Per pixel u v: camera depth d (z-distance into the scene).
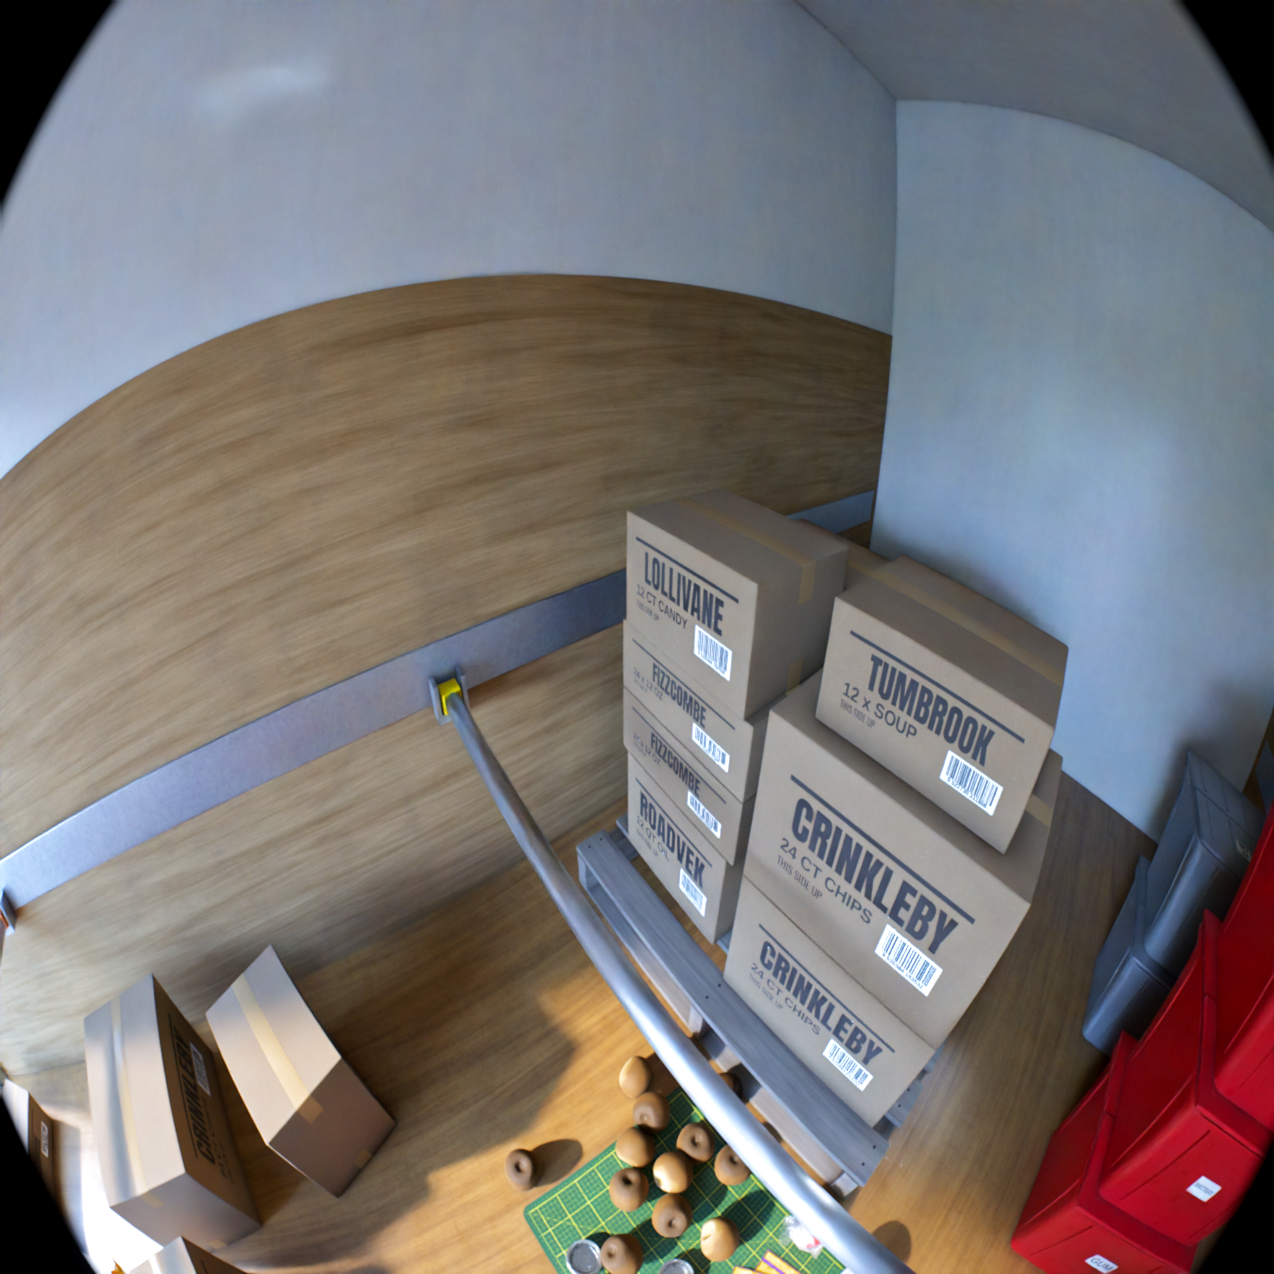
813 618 0.882
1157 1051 0.367
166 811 0.662
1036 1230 0.416
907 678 0.582
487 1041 0.999
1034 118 0.979
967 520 1.877
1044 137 0.985
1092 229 0.986
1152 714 1.233
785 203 1.291
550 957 1.197
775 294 1.396
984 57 0.843
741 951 0.948
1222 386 0.670
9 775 0.281
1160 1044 0.367
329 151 0.555
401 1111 0.820
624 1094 0.932
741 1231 0.683
